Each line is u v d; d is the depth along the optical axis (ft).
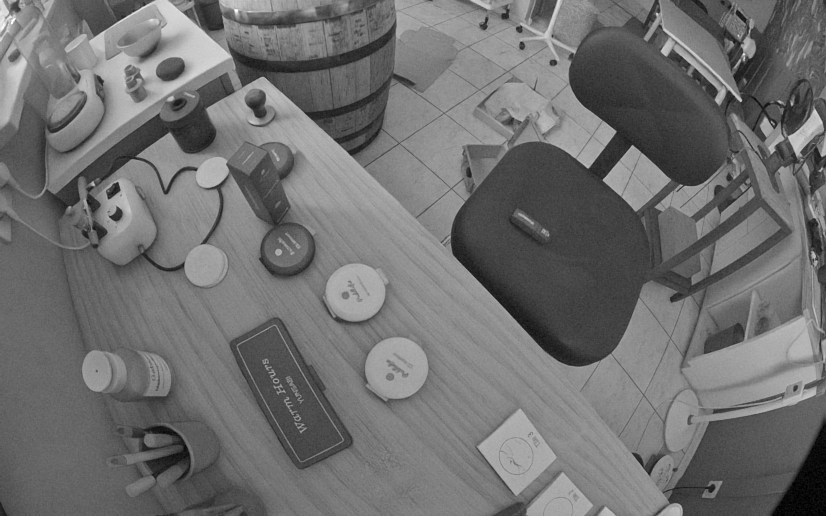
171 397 1.018
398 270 1.241
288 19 2.660
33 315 0.881
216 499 0.812
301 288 1.228
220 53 1.759
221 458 0.902
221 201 1.427
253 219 1.392
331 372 1.065
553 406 0.909
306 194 1.439
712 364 1.953
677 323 2.949
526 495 0.742
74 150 1.476
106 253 1.164
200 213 1.425
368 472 0.872
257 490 0.841
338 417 0.964
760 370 1.057
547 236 1.491
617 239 1.504
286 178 1.489
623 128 1.421
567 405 0.899
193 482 0.843
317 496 0.830
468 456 0.866
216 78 1.784
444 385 1.011
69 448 0.617
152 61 1.833
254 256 1.305
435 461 0.872
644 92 1.176
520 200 1.679
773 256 1.400
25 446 0.441
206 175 1.506
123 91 1.696
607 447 0.762
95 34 5.555
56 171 1.410
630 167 4.400
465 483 0.813
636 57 1.093
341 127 4.048
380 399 1.006
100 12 5.264
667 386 2.531
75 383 0.895
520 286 1.438
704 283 2.451
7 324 0.695
